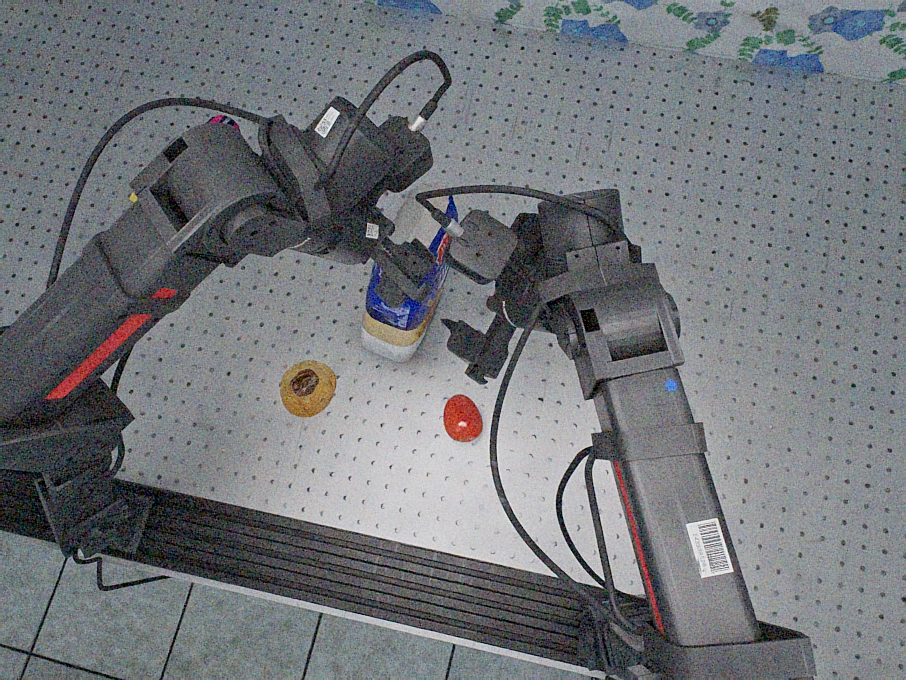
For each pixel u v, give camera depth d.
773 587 0.834
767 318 0.922
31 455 0.484
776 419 0.887
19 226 0.998
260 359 0.933
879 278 0.931
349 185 0.473
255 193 0.411
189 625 1.600
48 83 1.060
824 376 0.899
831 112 0.999
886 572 0.834
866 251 0.942
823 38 0.952
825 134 0.990
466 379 0.915
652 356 0.428
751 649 0.369
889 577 0.833
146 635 1.598
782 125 0.996
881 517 0.851
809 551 0.844
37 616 1.618
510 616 0.808
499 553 0.856
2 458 0.462
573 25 1.029
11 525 0.857
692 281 0.941
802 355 0.907
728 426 0.887
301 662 1.571
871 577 0.833
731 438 0.886
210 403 0.919
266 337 0.940
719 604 0.384
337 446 0.898
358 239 0.548
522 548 0.856
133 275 0.428
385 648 1.572
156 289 0.438
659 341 0.439
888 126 0.990
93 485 0.643
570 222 0.487
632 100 1.016
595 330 0.450
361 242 0.553
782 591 0.833
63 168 1.020
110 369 0.936
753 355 0.910
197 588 1.621
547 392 0.907
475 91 1.030
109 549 0.845
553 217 0.494
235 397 0.920
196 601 1.613
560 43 1.046
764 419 0.887
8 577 1.643
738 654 0.369
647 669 0.434
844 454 0.872
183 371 0.932
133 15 1.093
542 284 0.490
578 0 0.979
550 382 0.910
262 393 0.920
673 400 0.423
